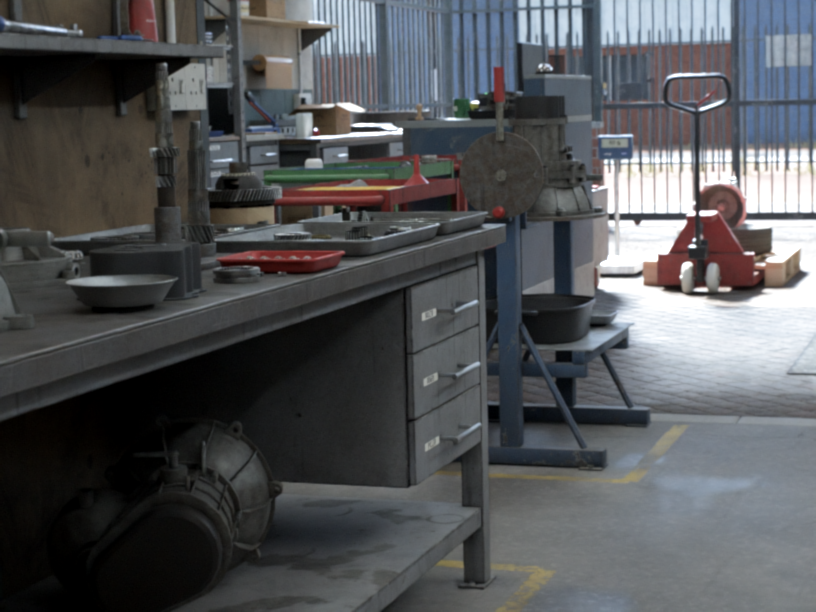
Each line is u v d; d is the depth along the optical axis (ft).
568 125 27.564
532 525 14.291
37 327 7.037
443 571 12.946
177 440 10.223
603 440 17.808
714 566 12.885
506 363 16.566
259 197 12.225
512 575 12.787
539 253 25.893
